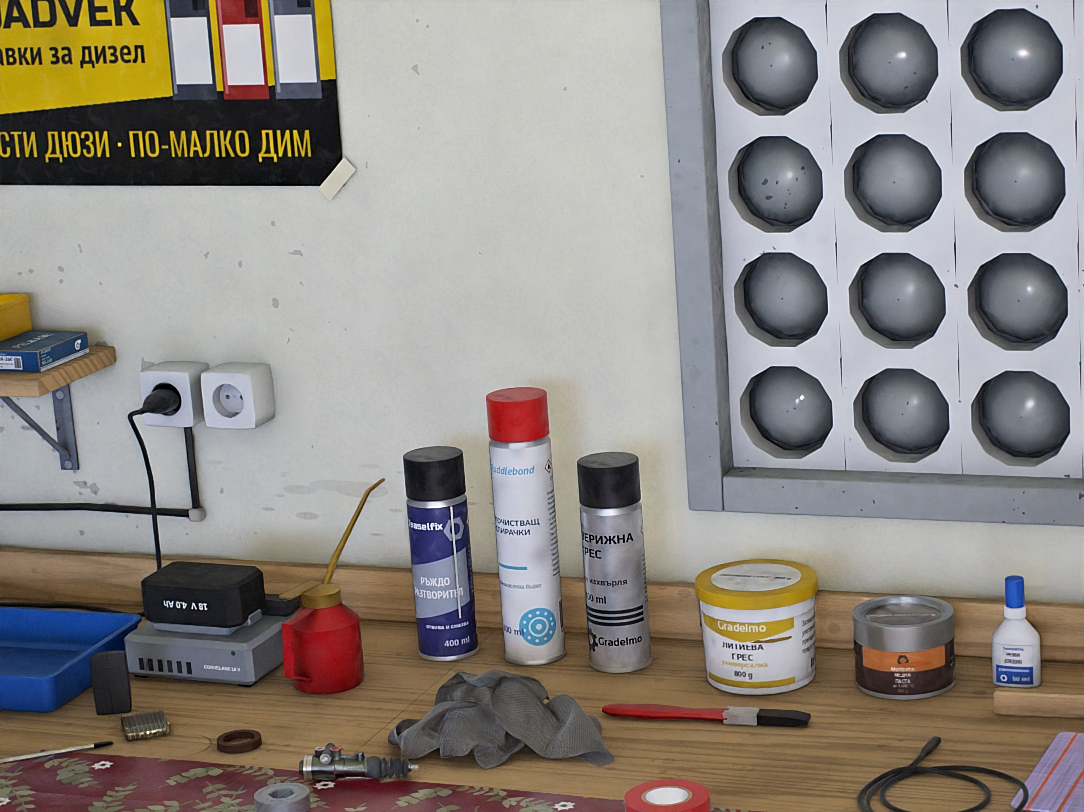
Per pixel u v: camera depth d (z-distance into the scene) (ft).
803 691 8.455
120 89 9.433
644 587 8.744
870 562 8.828
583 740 7.993
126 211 9.570
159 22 9.303
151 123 9.421
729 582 8.497
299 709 8.624
